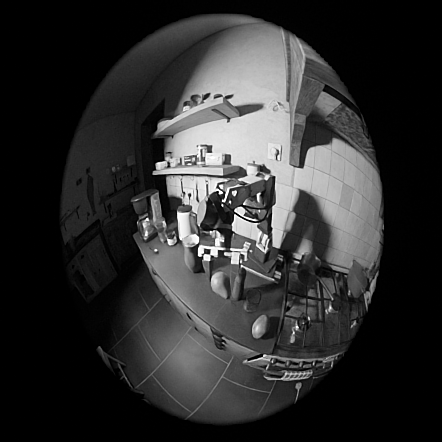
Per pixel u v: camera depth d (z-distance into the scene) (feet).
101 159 3.008
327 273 1.601
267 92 1.358
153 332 2.633
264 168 2.048
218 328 1.162
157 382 0.958
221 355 2.403
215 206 0.941
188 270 1.979
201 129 2.457
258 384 1.291
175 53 1.330
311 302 1.257
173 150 3.247
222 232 1.066
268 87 1.290
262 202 1.411
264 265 1.824
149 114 3.350
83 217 2.272
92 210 2.875
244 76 1.389
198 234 2.457
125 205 5.626
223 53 1.196
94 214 3.213
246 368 1.918
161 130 2.175
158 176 10.149
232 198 0.981
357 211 0.868
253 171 1.871
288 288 1.658
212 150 2.529
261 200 1.416
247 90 1.535
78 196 1.668
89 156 1.956
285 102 1.267
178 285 1.689
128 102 2.737
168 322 3.195
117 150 4.018
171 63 1.780
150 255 2.185
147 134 4.652
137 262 5.471
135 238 2.634
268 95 1.380
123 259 4.872
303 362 0.525
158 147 9.151
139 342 1.999
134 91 2.252
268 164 1.973
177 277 1.823
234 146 2.214
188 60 1.582
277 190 2.020
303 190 1.701
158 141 8.913
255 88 1.434
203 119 2.028
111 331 1.487
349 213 1.062
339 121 0.467
